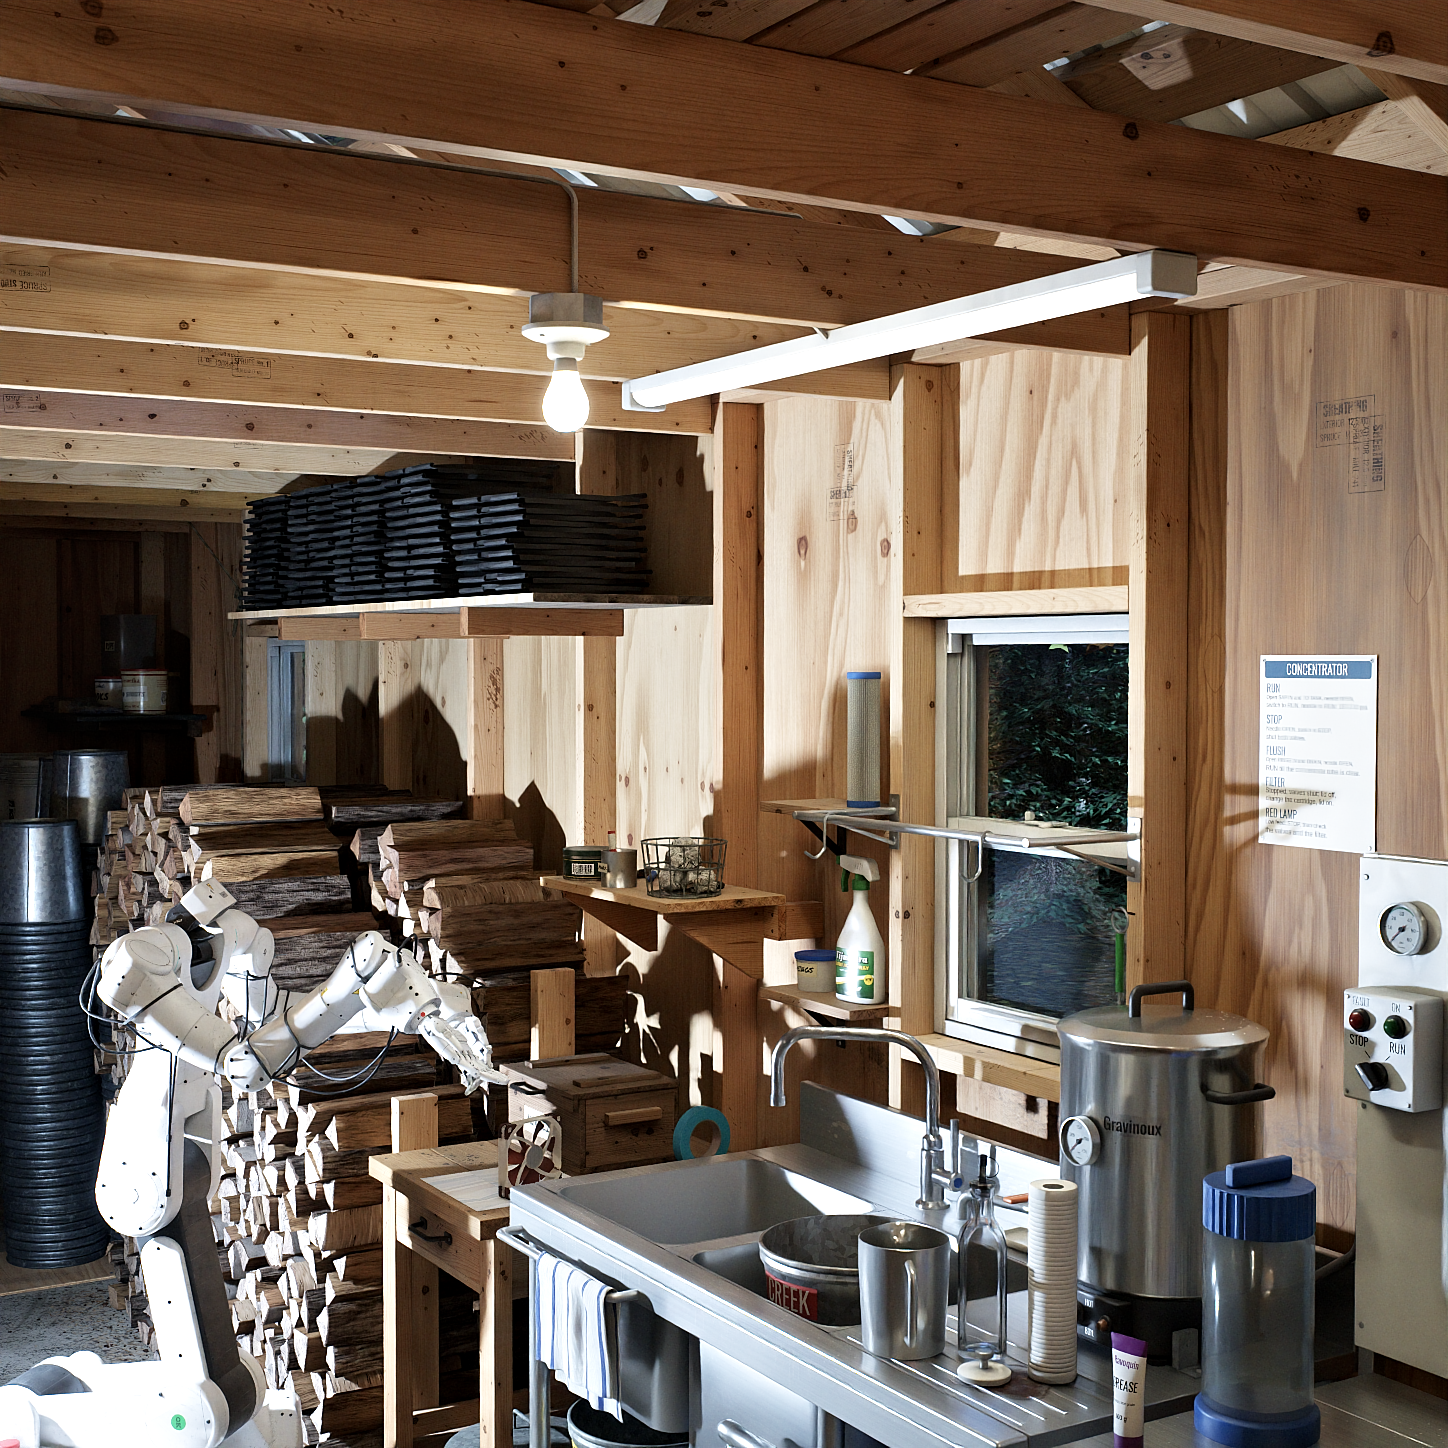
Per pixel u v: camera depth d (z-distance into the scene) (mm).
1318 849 2877
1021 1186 3284
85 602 7908
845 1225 3243
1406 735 2740
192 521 6744
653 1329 3197
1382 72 2400
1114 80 2878
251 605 5711
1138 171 2236
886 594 3771
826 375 3528
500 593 4446
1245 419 2985
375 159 2447
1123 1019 2717
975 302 2540
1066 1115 2733
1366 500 2793
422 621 5069
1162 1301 2634
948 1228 3271
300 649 6635
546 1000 4298
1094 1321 2675
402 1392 4047
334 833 5096
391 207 2438
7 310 2806
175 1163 3634
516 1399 4266
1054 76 2925
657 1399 3195
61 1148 5974
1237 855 3013
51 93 1652
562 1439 3955
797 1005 3739
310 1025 3383
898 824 3237
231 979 3940
